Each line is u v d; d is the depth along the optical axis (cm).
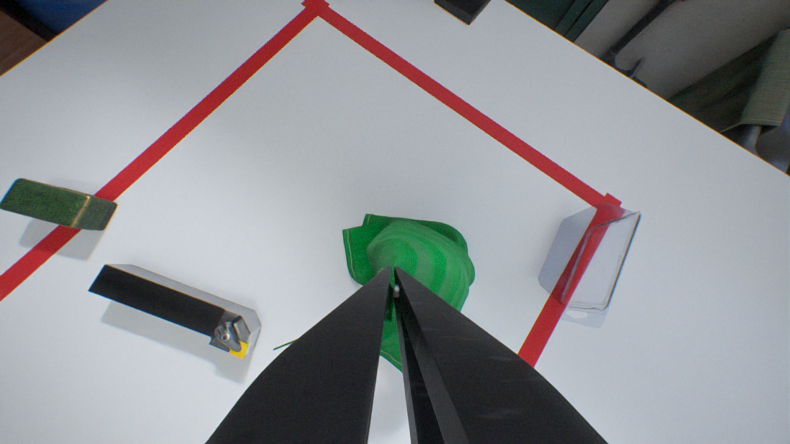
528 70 33.2
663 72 85.1
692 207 30.3
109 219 26.0
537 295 27.0
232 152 28.4
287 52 31.6
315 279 26.0
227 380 23.7
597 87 33.2
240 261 26.0
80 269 24.9
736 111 43.8
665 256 28.8
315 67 31.4
